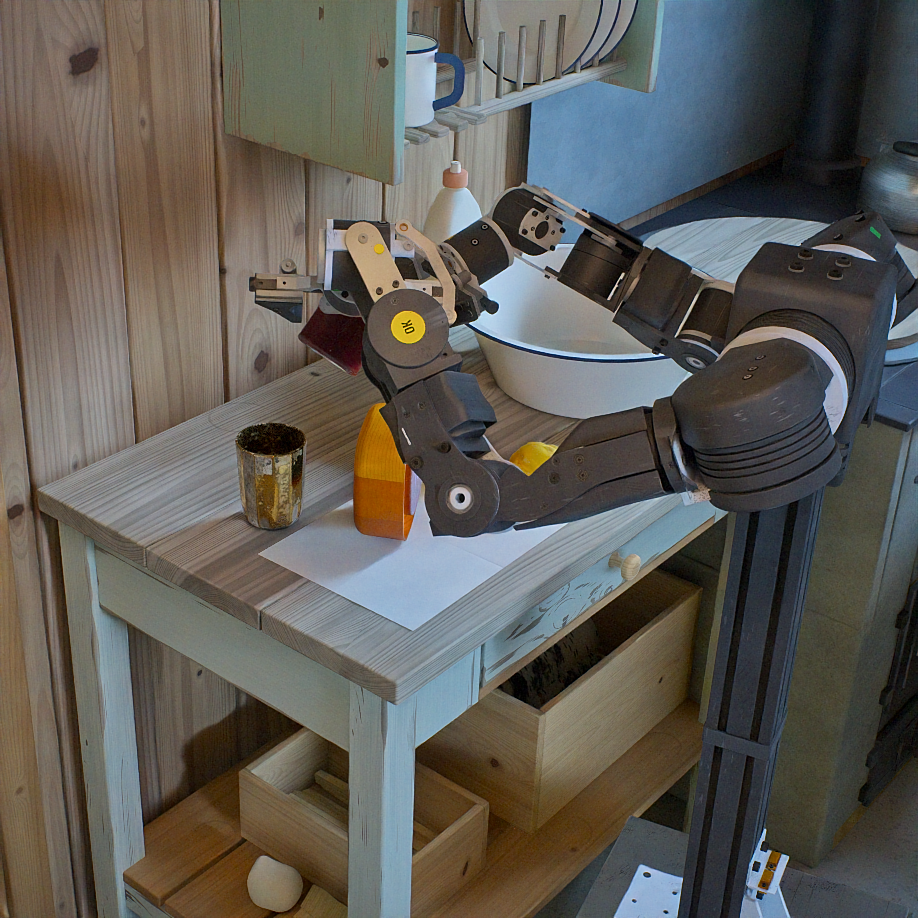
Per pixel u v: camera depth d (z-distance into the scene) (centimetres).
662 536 189.6
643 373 186.5
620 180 249.4
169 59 170.7
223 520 169.0
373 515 162.0
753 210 266.9
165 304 182.8
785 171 284.1
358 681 148.7
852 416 119.5
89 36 161.0
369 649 149.6
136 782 196.0
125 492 173.4
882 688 234.0
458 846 195.1
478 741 208.4
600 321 212.4
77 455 179.6
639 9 197.5
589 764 215.8
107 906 204.0
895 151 255.1
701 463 112.3
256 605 155.3
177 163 176.8
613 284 156.4
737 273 235.5
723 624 136.6
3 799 187.1
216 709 216.9
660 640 220.6
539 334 211.6
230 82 176.5
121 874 199.9
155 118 172.0
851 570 214.1
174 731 211.2
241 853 203.7
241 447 162.7
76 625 182.6
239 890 198.0
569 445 115.1
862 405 122.4
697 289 156.9
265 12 169.1
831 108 274.6
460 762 212.4
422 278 157.8
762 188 277.1
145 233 176.5
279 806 197.8
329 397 195.4
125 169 171.1
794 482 109.0
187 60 172.8
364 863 162.8
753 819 144.6
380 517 161.9
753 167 290.2
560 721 203.8
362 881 164.2
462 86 170.2
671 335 155.2
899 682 235.0
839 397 114.9
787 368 108.5
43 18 155.8
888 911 167.2
